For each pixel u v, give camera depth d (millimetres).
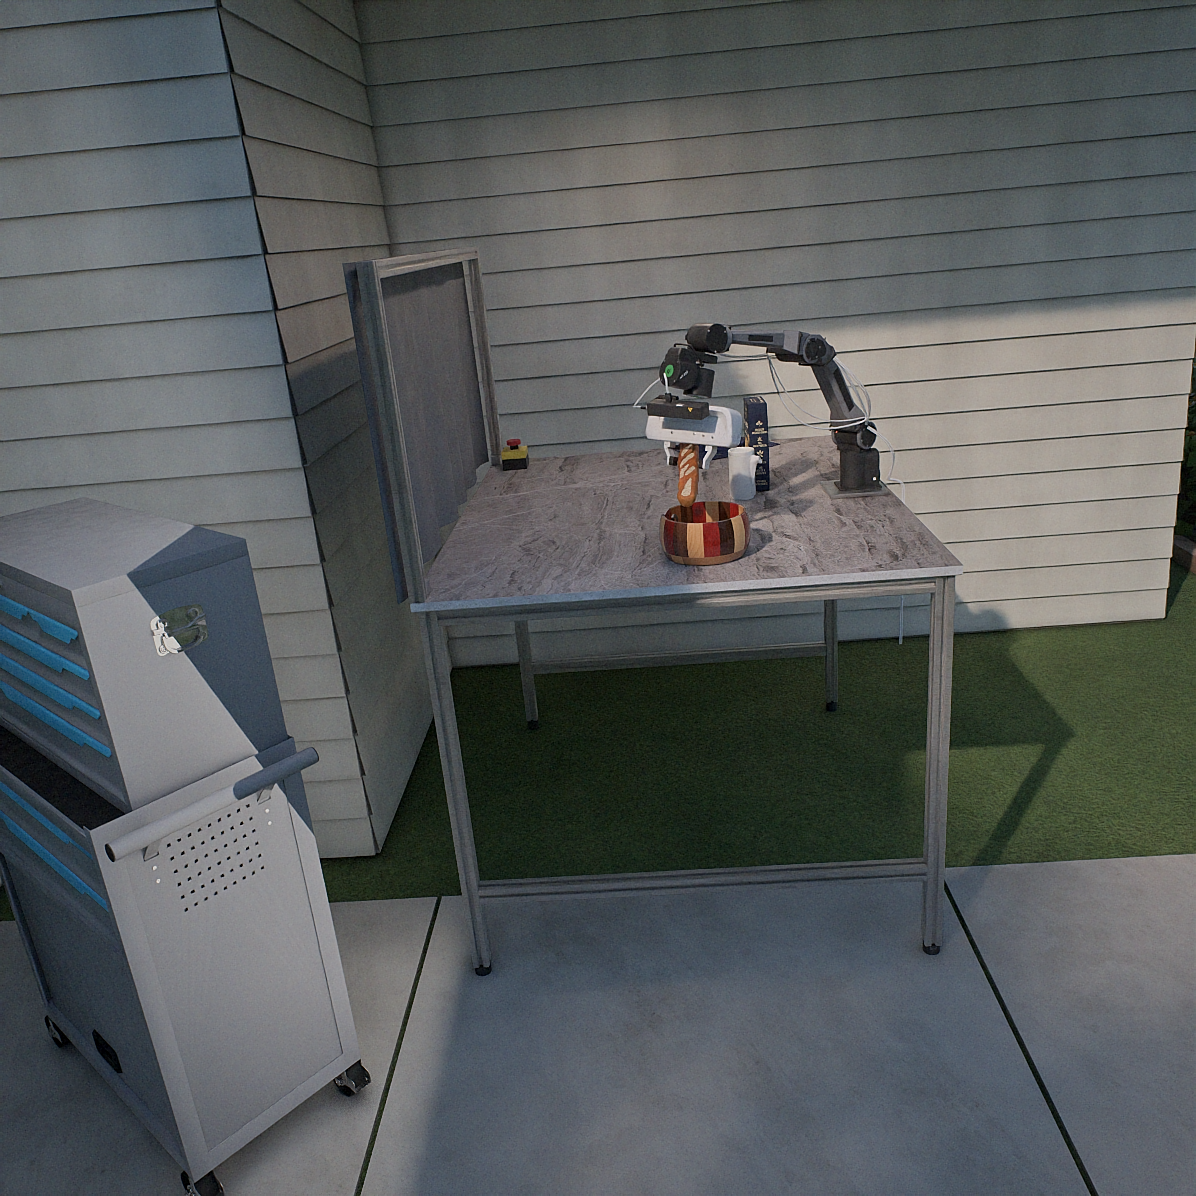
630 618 3686
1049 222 3191
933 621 1874
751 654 3151
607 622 3693
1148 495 3483
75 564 1481
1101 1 2982
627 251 3252
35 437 2280
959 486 3494
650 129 3129
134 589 1423
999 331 3310
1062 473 3471
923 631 3675
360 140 2990
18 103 2051
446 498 2359
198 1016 1607
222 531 2353
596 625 3697
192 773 1536
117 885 1468
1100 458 3445
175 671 1489
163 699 1482
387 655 2877
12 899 1941
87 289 2172
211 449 2284
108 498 2331
